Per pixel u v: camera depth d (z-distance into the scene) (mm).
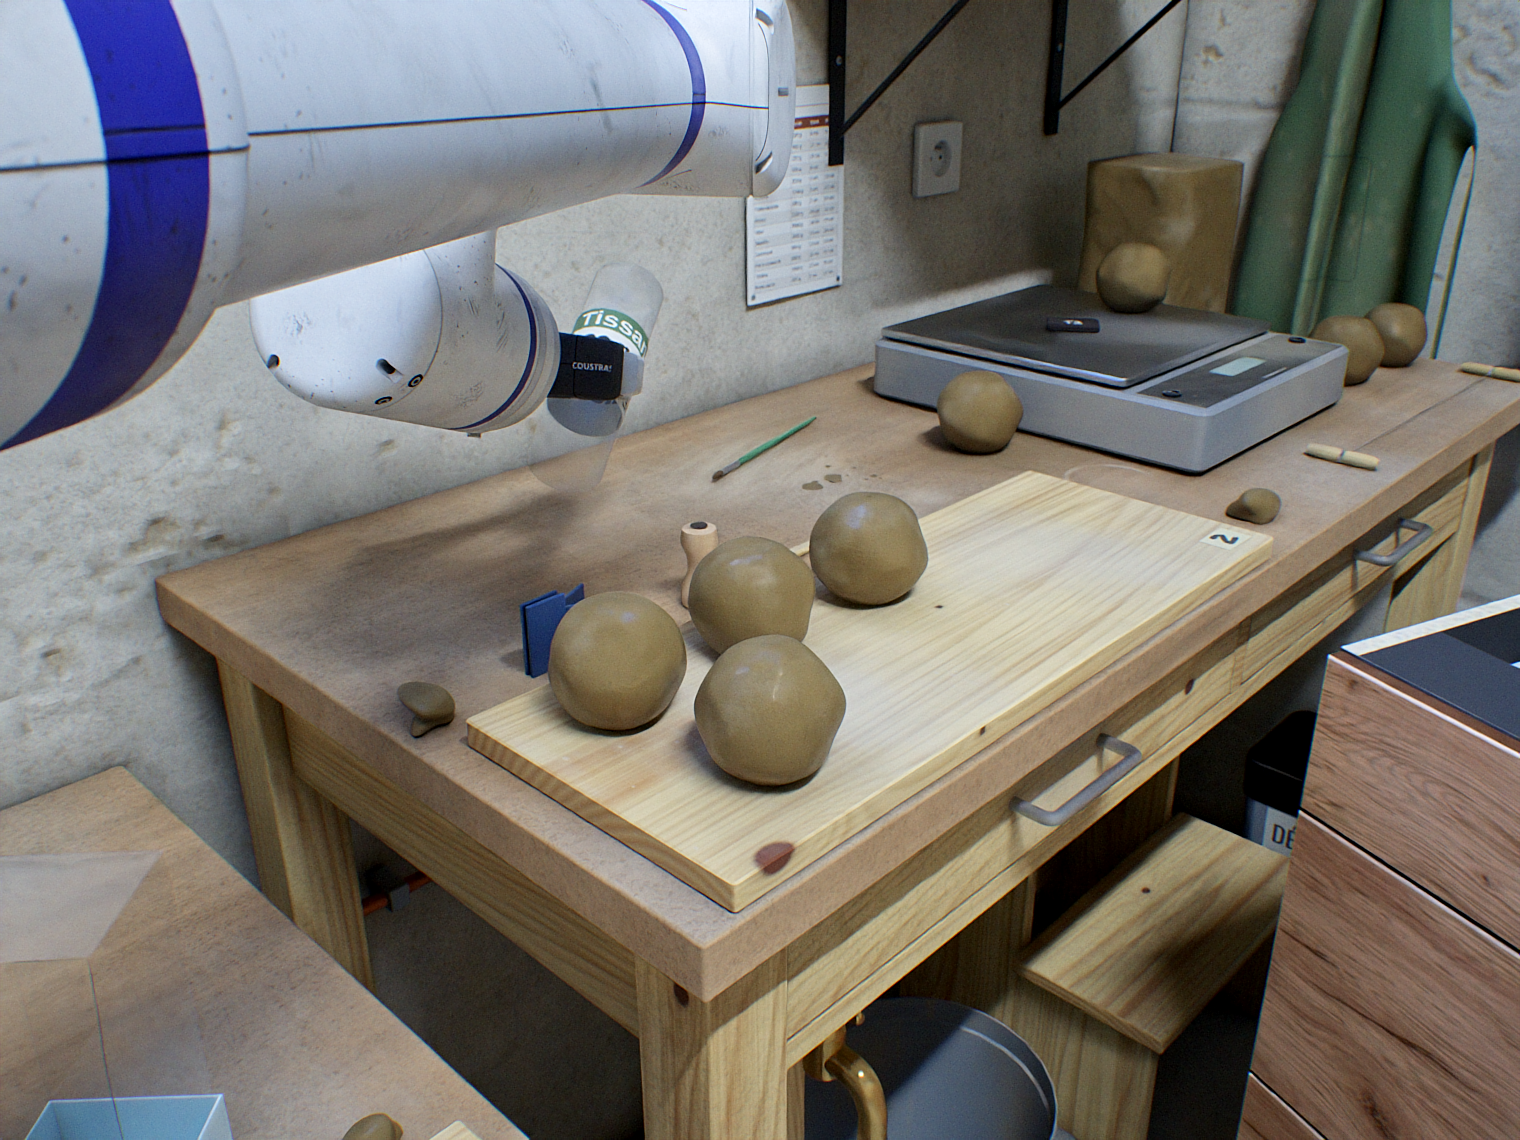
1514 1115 949
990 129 1583
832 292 1453
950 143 1514
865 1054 1487
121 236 196
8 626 918
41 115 176
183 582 967
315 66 268
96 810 942
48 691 950
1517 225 1632
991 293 1678
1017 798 857
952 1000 1695
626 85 474
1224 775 2165
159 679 1010
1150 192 1512
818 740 664
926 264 1563
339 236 299
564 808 698
